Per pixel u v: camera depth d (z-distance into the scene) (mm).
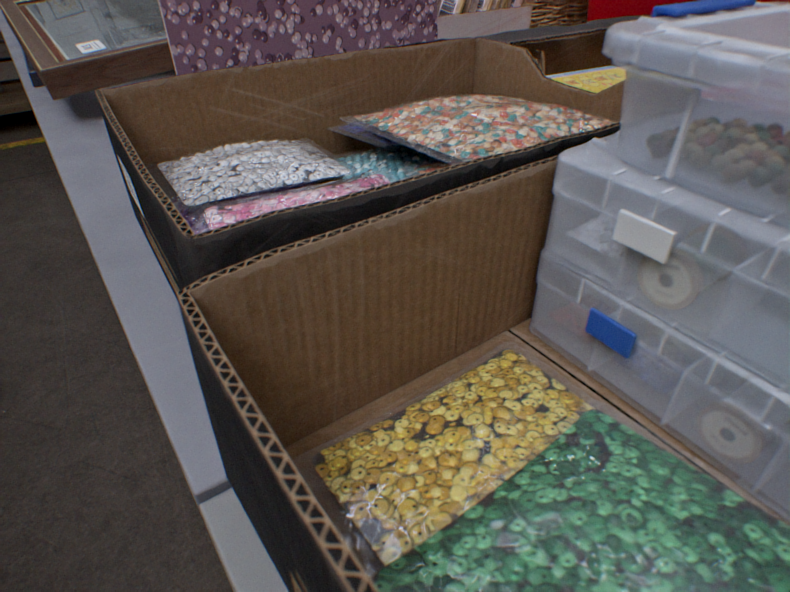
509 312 336
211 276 201
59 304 1531
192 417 292
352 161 506
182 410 296
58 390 1259
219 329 212
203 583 900
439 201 252
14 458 1103
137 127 435
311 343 246
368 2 546
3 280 1629
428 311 286
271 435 140
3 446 1127
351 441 259
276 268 214
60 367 1322
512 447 248
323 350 253
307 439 275
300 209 245
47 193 2123
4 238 1836
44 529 977
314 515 122
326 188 373
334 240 226
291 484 129
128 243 443
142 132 439
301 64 483
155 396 305
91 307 1519
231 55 490
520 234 303
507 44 535
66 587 893
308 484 253
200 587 895
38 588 891
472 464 240
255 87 471
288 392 252
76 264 1702
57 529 977
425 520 221
